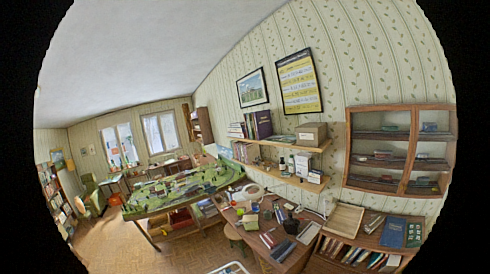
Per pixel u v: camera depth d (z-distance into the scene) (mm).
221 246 1177
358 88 470
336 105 605
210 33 932
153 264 652
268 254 544
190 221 1360
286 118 947
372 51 333
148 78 1438
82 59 310
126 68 920
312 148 601
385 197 348
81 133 1433
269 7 672
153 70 1275
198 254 1015
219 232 1445
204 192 1380
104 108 1661
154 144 3012
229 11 683
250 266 838
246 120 1106
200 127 2346
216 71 1783
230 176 1739
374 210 397
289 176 834
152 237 985
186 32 814
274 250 540
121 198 1864
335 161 664
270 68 953
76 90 524
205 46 1146
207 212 1527
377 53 313
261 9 695
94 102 1139
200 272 730
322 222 682
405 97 244
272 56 901
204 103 2559
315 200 823
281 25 732
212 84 2003
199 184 1595
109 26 299
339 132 619
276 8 682
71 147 1104
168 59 1166
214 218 1507
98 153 1829
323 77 628
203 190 1431
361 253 248
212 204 1682
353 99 510
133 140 2623
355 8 284
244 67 1223
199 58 1393
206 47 1172
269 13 749
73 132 1197
